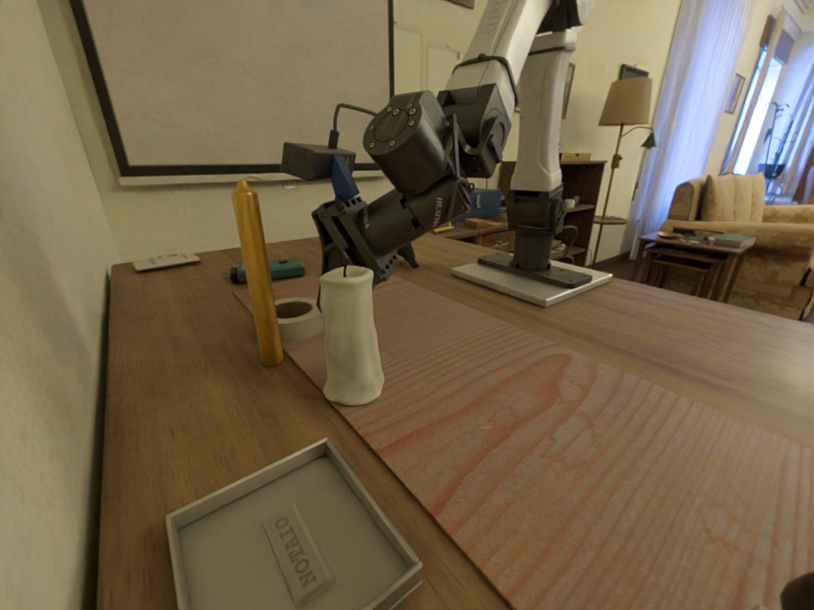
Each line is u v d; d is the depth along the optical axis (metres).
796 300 2.247
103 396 0.375
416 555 0.179
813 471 0.241
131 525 0.210
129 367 0.370
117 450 0.264
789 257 2.238
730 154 5.021
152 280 0.637
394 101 0.296
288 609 0.168
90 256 0.572
